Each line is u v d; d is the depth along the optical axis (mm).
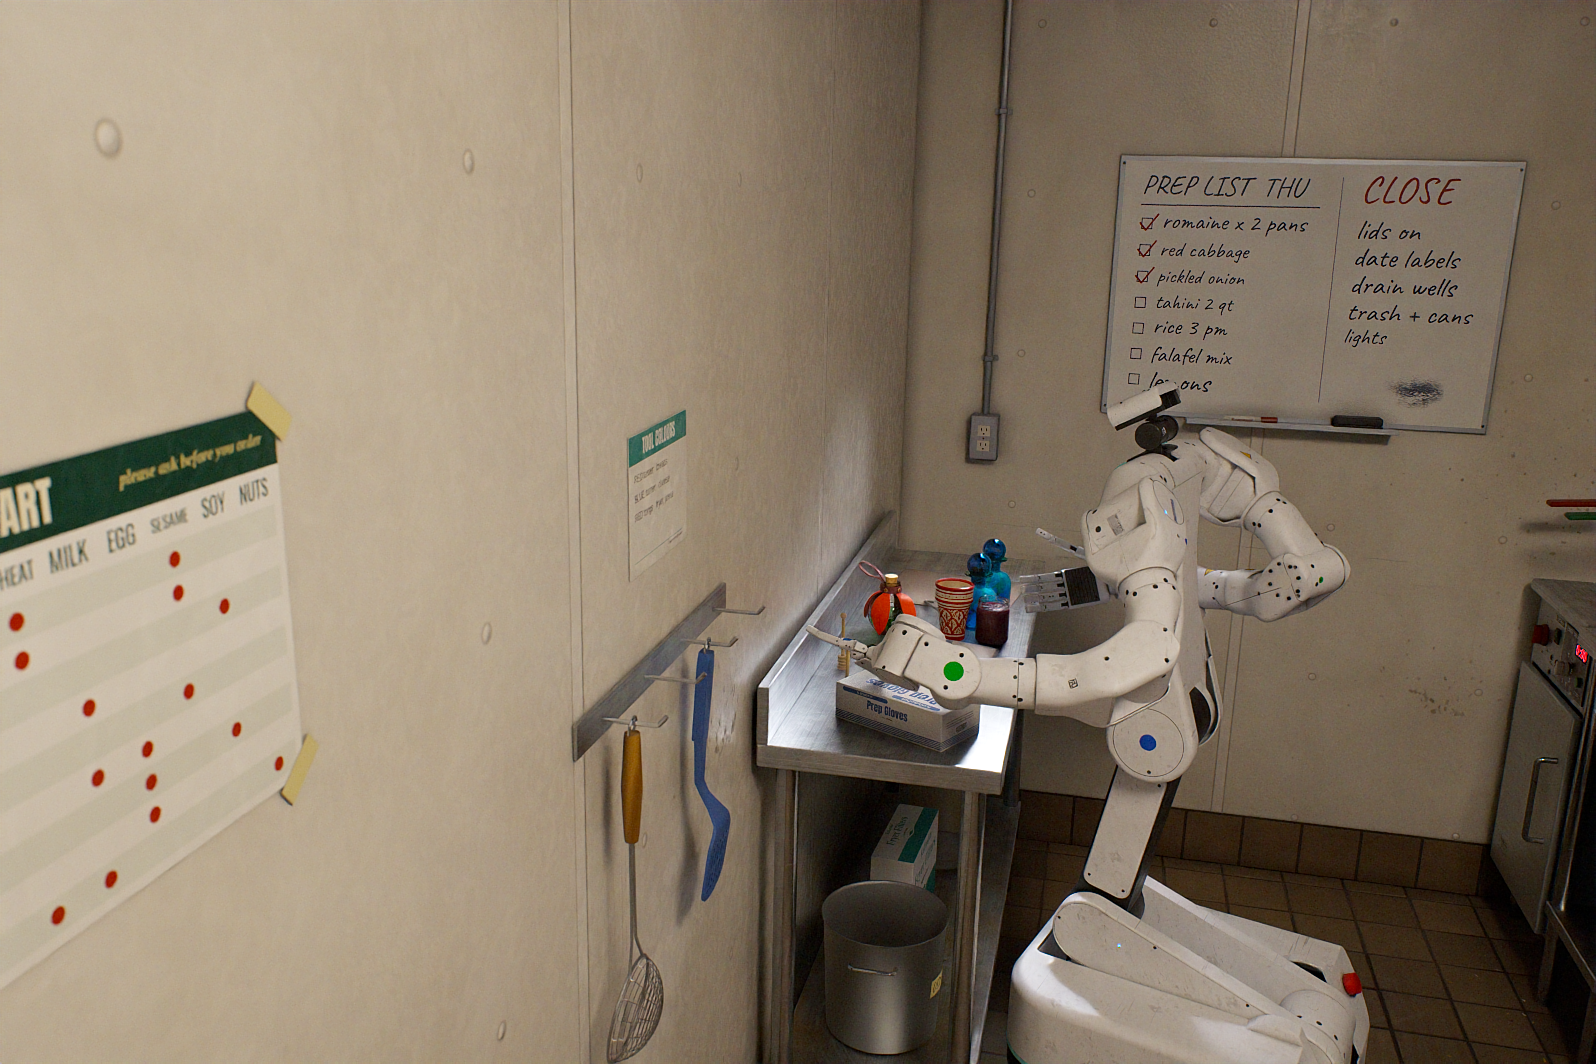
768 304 2058
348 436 938
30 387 657
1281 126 3189
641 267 1492
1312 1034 2295
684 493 1707
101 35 684
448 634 1108
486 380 1140
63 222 669
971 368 3495
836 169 2470
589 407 1373
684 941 1875
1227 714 3558
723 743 1999
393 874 1049
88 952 726
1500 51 3049
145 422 738
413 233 1003
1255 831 3609
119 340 713
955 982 2198
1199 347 3343
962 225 3413
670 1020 1838
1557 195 3092
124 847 745
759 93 1914
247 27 796
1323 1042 2286
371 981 1028
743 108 1840
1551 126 3061
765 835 2324
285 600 876
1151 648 1918
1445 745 3447
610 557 1468
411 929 1085
